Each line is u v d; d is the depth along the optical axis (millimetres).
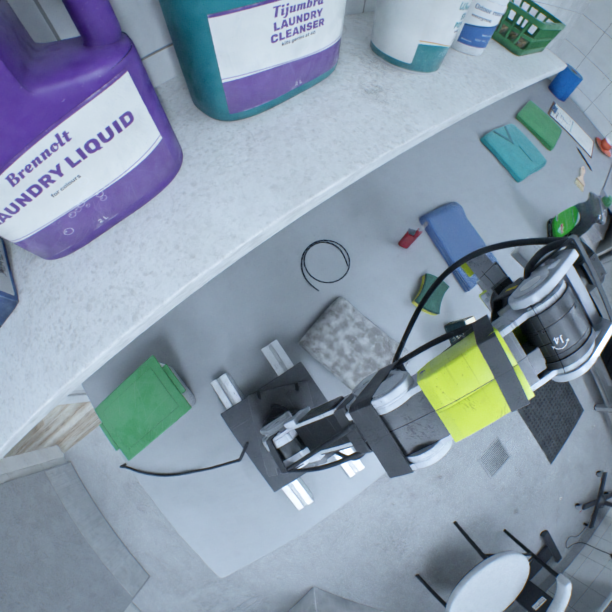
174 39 154
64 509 1047
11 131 88
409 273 680
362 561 1240
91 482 1332
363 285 673
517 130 797
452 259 666
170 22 137
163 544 1257
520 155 763
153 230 206
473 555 1204
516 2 360
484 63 272
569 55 750
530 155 763
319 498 562
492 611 724
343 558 1249
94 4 77
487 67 269
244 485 569
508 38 303
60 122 106
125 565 1102
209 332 649
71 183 144
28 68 78
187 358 635
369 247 696
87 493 1292
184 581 1194
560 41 700
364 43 267
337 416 323
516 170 745
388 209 721
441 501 1316
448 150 777
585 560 900
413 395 216
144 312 191
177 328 651
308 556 1256
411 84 248
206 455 585
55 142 113
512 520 1246
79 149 129
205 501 558
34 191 128
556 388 1440
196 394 617
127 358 634
